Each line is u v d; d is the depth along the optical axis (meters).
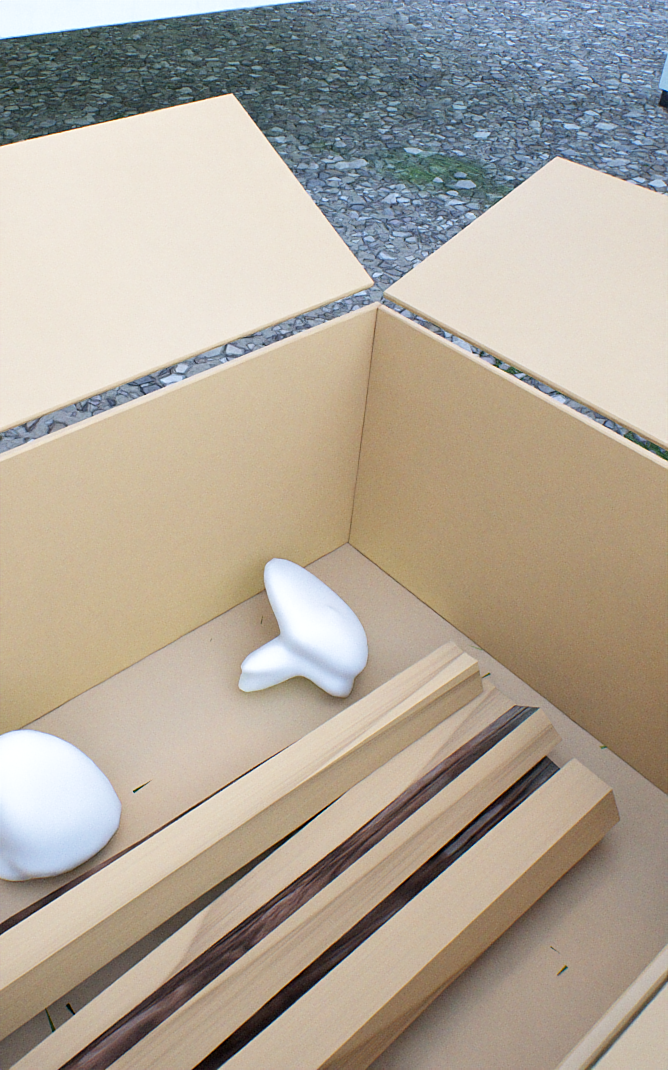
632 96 1.248
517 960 0.367
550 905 0.385
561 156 1.067
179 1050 0.314
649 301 0.417
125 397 0.674
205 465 0.438
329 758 0.397
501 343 0.421
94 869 0.377
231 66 1.324
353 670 0.448
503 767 0.408
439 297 0.450
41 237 0.409
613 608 0.411
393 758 0.417
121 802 0.418
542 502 0.421
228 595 0.501
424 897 0.356
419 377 0.455
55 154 0.434
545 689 0.463
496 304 0.438
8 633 0.410
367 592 0.522
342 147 1.077
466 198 0.967
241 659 0.483
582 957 0.369
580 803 0.389
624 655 0.415
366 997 0.326
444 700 0.431
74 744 0.441
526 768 0.412
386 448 0.493
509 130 1.133
